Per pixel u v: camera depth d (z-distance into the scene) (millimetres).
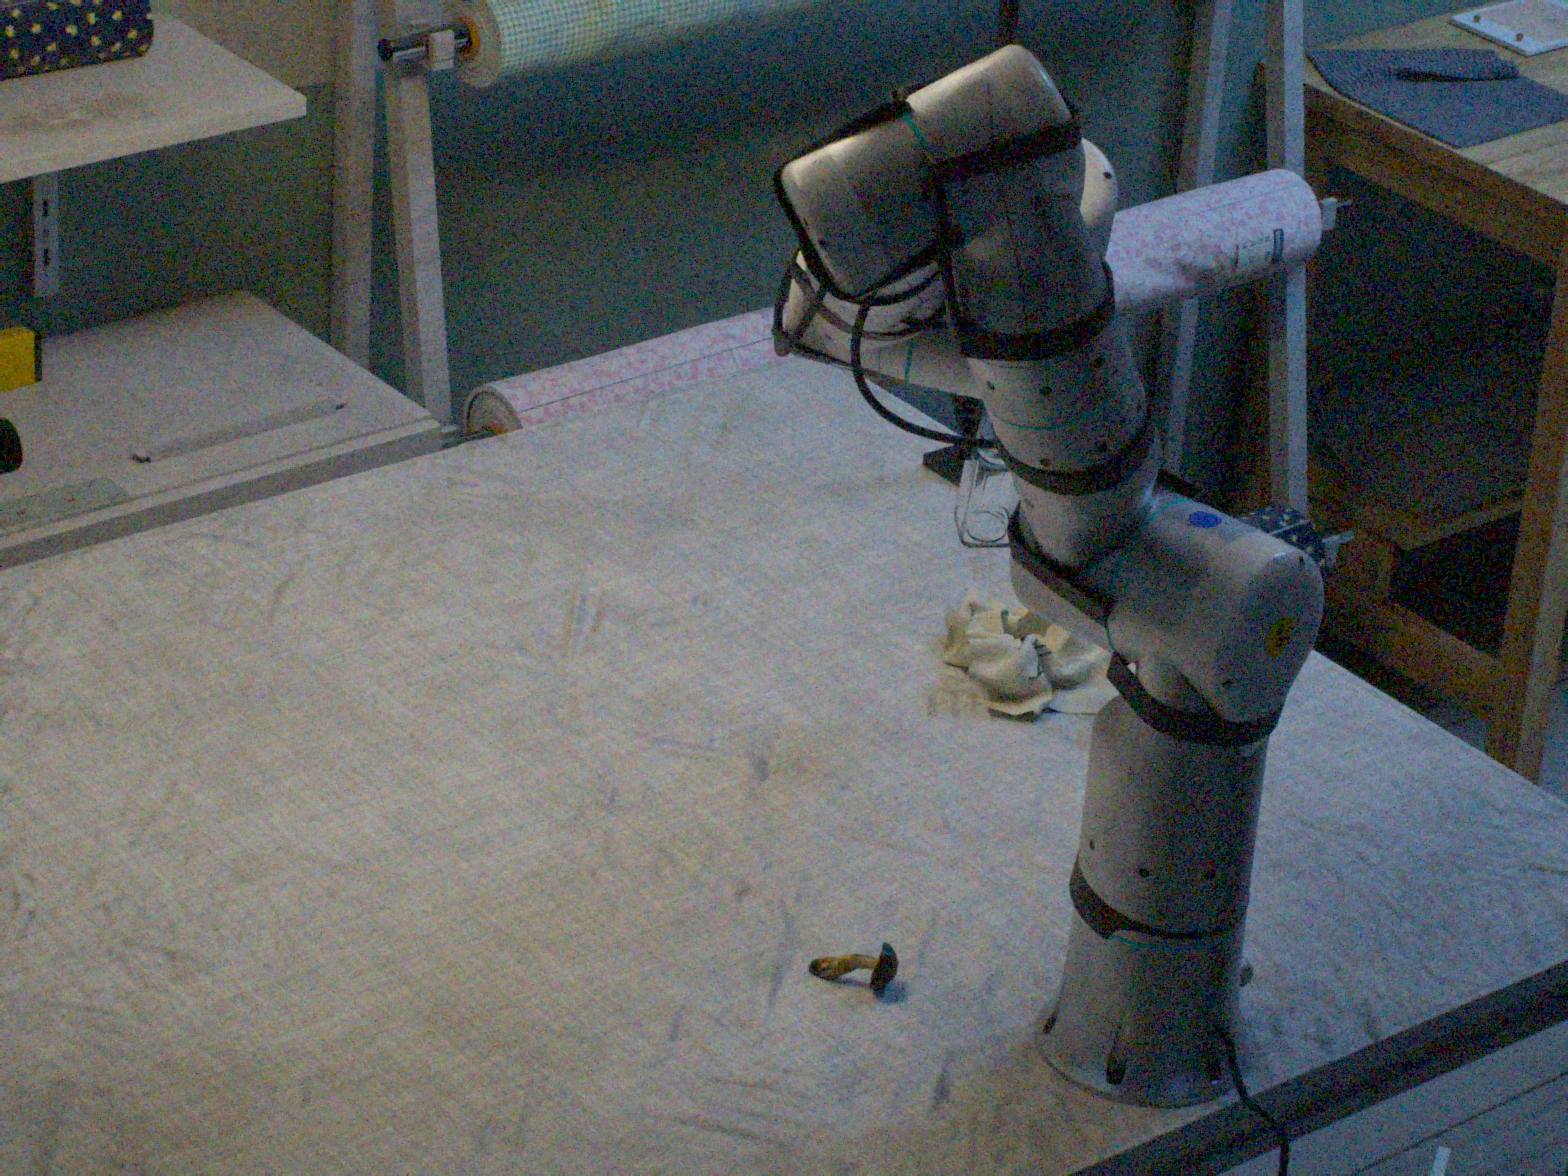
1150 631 2983
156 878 3289
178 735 3479
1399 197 5450
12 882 3270
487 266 4519
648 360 4385
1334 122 5148
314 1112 3035
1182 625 2963
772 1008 3192
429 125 4221
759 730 3553
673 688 3604
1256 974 3280
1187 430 5354
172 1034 3107
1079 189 2810
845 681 3635
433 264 4259
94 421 4036
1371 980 3284
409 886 3304
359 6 4230
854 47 4741
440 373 4293
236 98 3942
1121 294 4752
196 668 3577
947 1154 3045
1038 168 2762
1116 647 3023
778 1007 3194
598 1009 3175
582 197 4568
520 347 4591
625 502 3898
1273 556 2962
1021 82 2759
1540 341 5757
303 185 4323
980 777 3511
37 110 3884
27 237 4131
